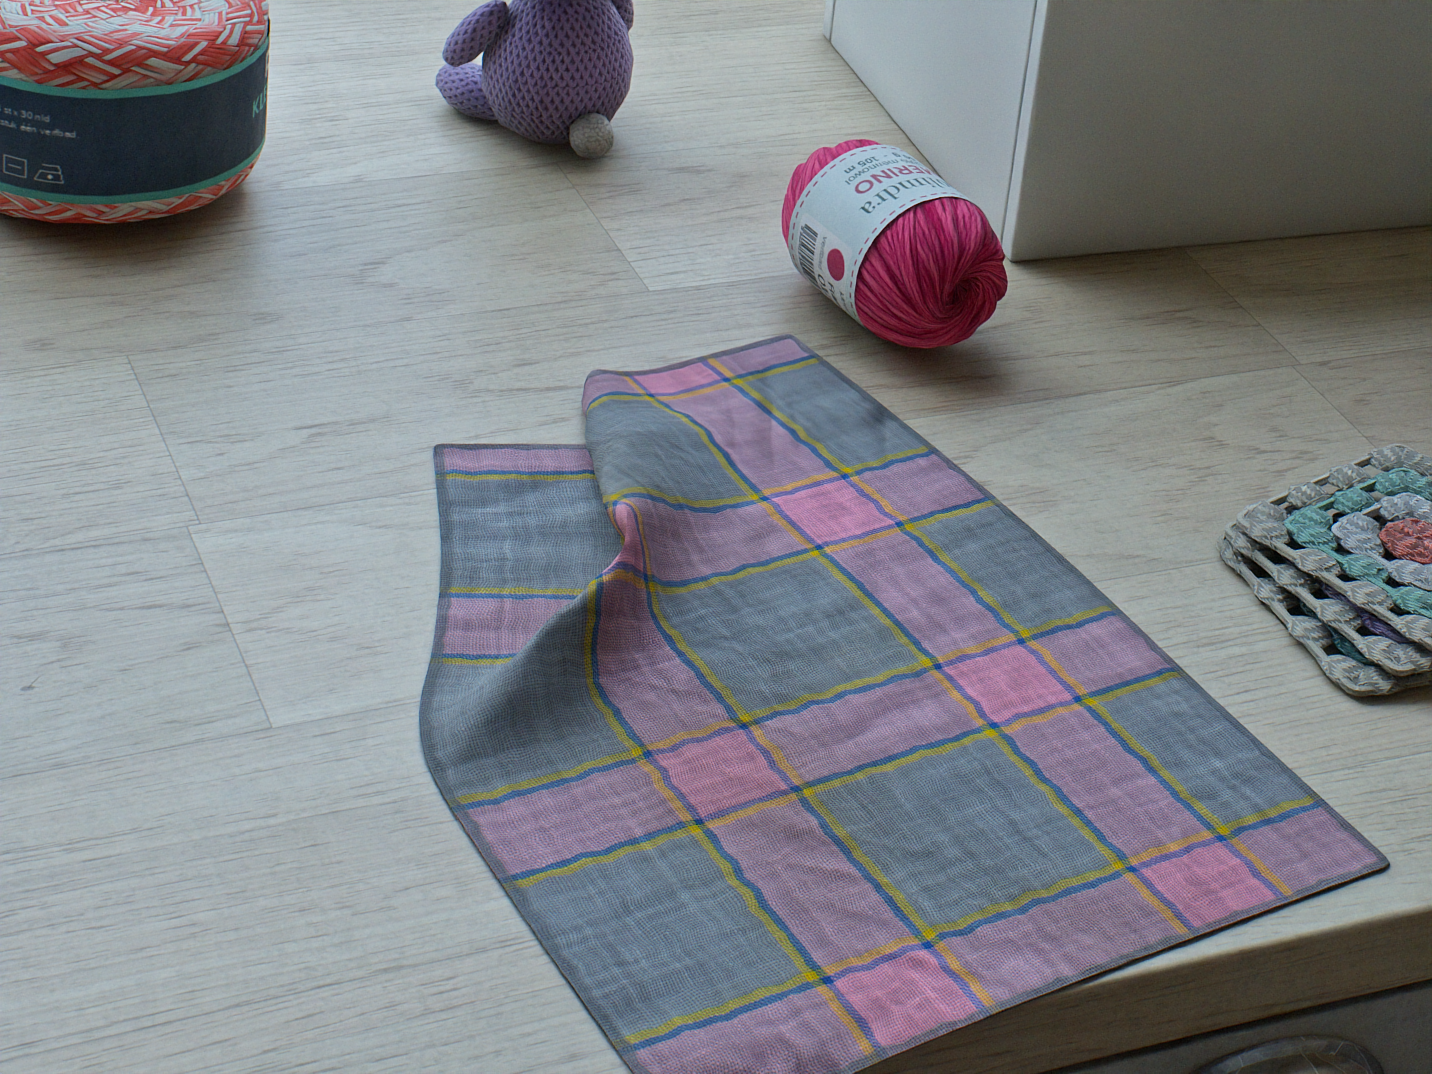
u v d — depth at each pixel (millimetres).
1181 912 1003
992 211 1397
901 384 1278
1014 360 1306
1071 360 1312
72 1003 916
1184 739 1084
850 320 1320
